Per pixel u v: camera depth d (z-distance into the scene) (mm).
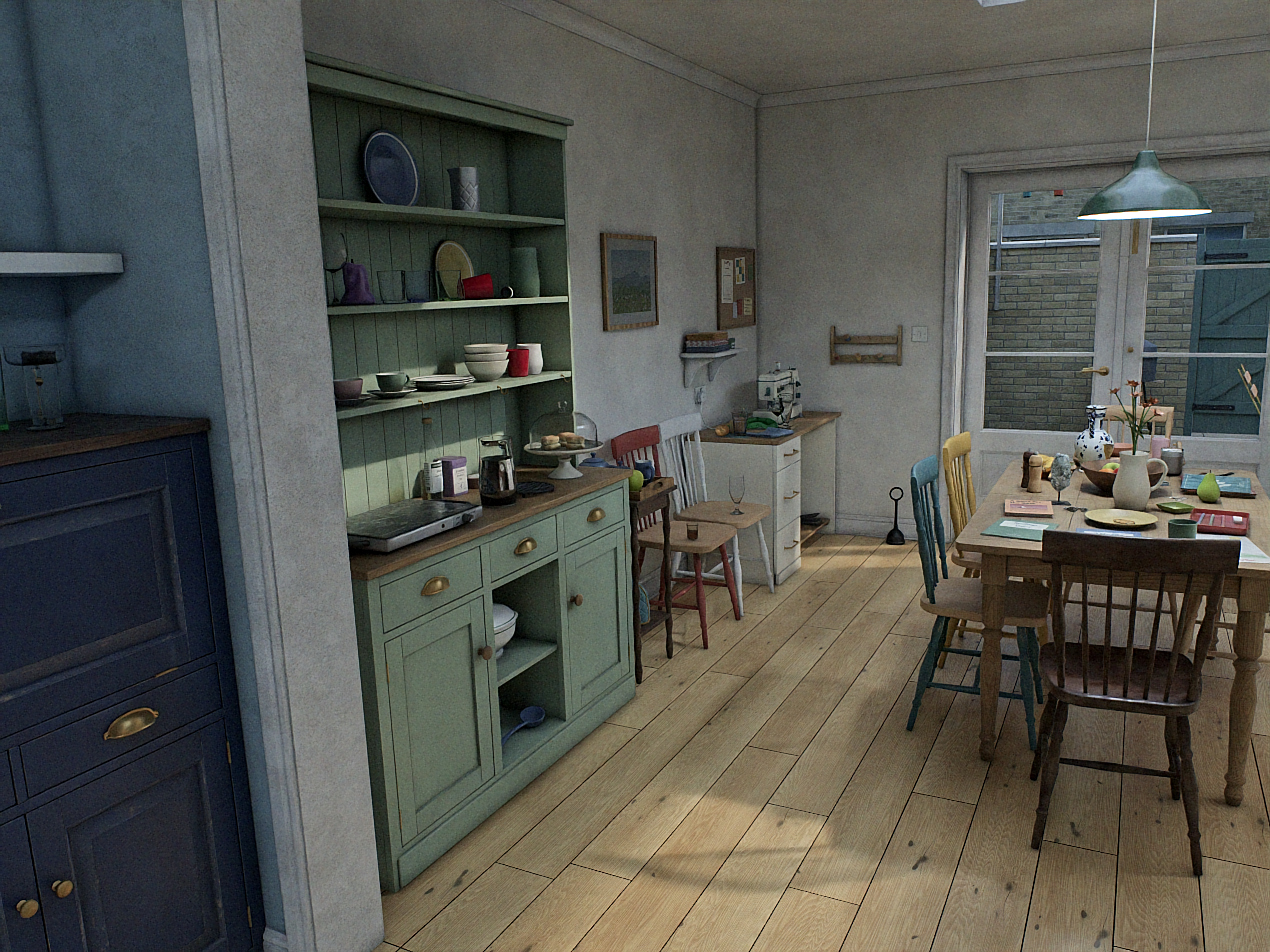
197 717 2019
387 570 2412
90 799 1815
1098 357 5383
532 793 3020
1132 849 2619
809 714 3511
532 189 3496
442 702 2682
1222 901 2387
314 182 2016
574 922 2396
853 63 4931
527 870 2619
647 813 2885
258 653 2023
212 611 2036
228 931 2122
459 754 2766
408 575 2510
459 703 2751
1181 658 2747
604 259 4235
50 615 1729
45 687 1726
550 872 2607
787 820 2822
